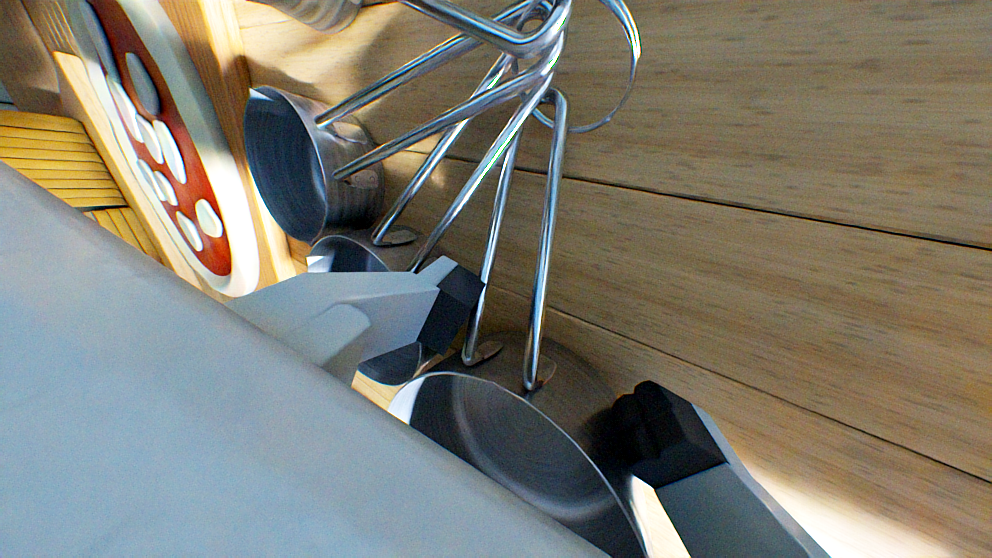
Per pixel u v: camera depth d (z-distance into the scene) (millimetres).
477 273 100
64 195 331
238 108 132
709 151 54
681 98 54
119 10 144
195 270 264
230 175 149
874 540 63
